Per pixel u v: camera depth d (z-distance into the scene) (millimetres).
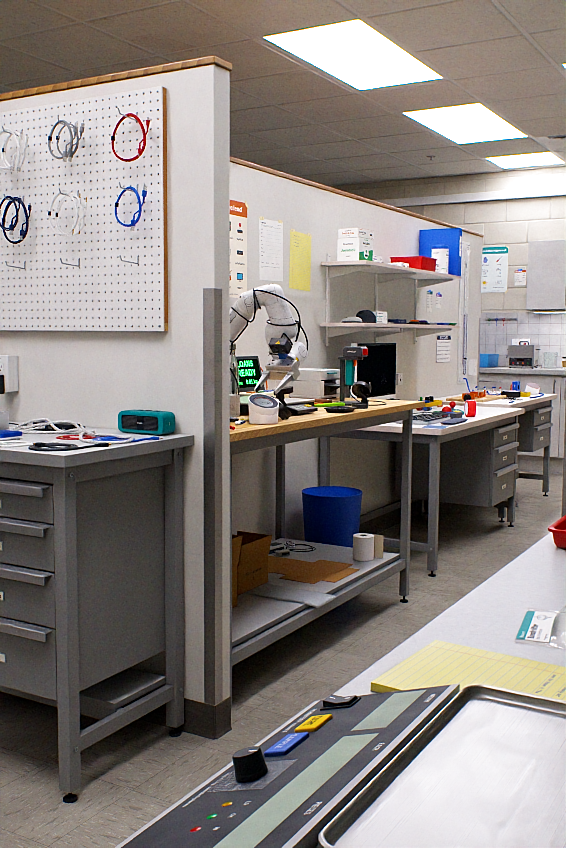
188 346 2613
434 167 8191
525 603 997
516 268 8396
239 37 4623
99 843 2130
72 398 2855
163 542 2645
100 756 2567
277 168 8285
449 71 5202
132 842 456
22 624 2330
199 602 2669
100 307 2735
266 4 4159
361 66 5147
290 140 7083
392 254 5450
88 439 2503
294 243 4425
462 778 455
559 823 414
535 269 7991
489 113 6223
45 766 2506
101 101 2668
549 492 6917
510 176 8355
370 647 3473
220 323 2585
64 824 2212
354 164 8068
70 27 4487
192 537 2663
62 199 2775
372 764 475
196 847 426
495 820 416
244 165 4001
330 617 3838
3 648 2383
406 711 553
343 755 501
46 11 4266
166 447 2516
